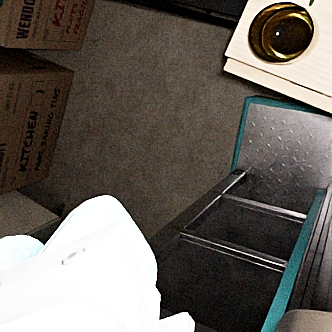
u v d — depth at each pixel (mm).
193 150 1479
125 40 1484
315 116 1125
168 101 1472
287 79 573
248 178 1262
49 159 1781
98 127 1643
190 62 1395
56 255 71
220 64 1350
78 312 50
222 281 803
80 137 1698
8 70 1357
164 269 860
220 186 1107
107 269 57
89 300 56
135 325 57
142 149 1576
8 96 1372
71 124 1702
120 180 1664
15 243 134
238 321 811
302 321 254
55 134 1724
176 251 834
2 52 1552
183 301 860
